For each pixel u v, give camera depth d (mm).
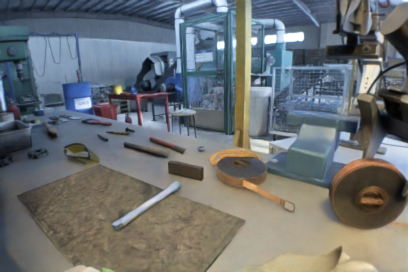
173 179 481
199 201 394
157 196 383
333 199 302
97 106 3842
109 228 321
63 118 1306
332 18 26289
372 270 185
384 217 276
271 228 317
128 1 21112
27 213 359
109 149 696
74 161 602
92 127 1020
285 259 240
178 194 420
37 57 9062
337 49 496
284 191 416
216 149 663
